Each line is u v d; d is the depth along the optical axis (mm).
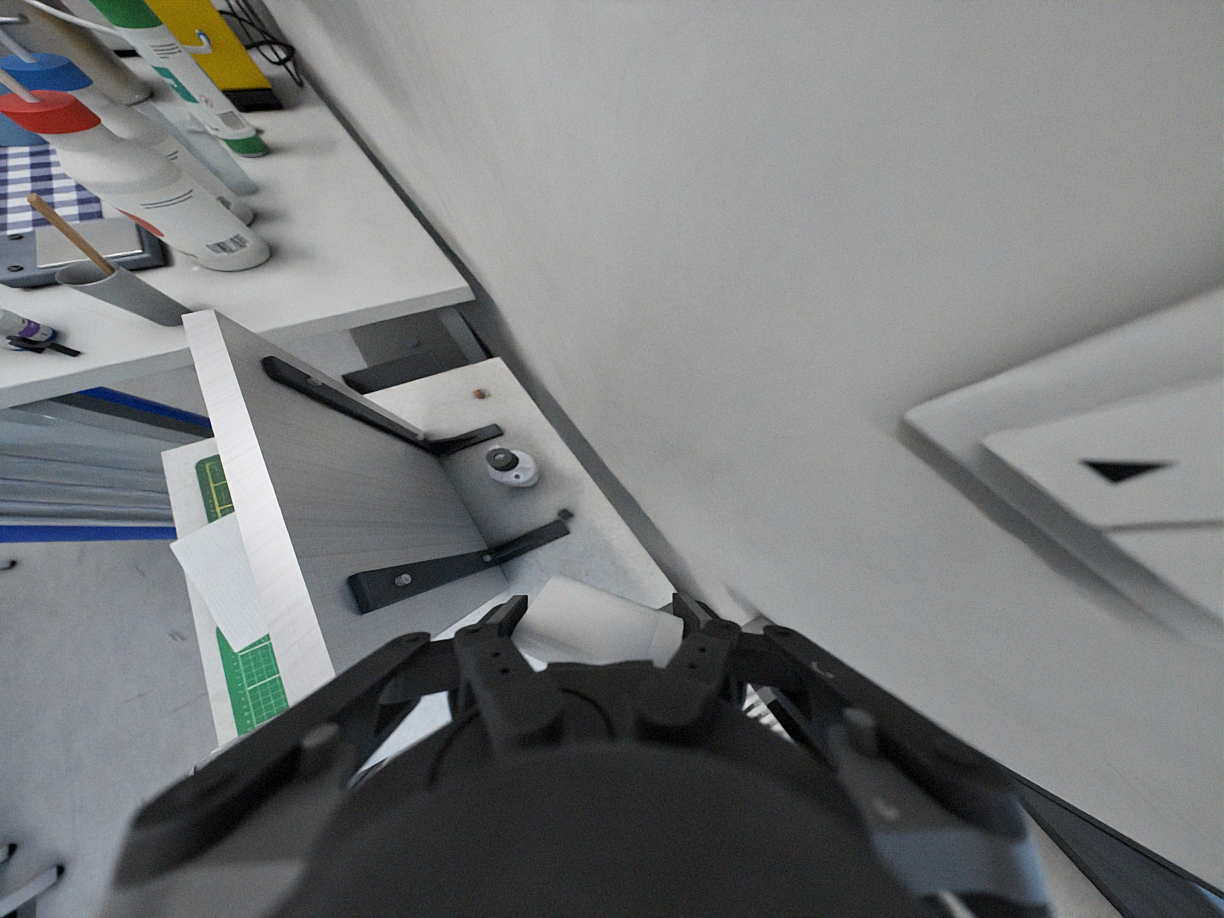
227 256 404
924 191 56
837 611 172
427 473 352
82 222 412
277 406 195
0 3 469
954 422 65
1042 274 51
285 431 187
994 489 67
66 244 392
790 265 83
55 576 983
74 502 713
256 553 140
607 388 280
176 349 364
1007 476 63
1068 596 75
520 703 53
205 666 314
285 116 617
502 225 256
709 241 100
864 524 116
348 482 210
